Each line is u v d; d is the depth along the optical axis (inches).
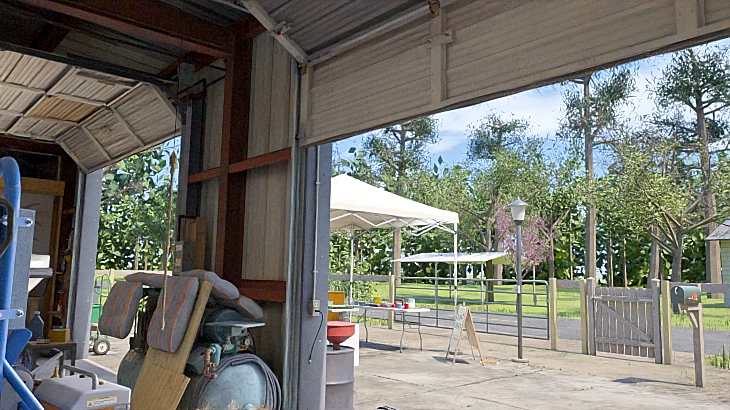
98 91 239.16
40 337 178.98
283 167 186.44
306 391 155.67
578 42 100.49
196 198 230.31
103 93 242.74
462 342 447.28
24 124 298.47
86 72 216.96
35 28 236.39
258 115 202.10
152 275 167.07
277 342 179.24
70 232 380.26
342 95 152.09
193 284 150.68
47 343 177.62
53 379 93.16
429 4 126.34
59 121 285.08
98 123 280.85
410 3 131.51
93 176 340.13
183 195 223.33
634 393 262.08
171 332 146.80
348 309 345.68
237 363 145.08
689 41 84.77
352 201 328.84
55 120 283.90
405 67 134.27
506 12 112.49
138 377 159.89
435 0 124.55
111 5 180.14
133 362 176.40
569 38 102.09
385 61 139.01
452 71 121.98
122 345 389.96
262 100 201.21
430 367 323.72
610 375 308.98
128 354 182.96
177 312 148.40
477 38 118.33
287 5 148.52
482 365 334.64
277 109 192.42
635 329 369.18
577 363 350.31
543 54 105.82
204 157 232.78
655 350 358.31
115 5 180.98
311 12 147.88
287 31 158.32
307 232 160.30
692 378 305.35
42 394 90.11
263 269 191.17
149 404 143.92
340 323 180.67
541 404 235.73
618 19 95.05
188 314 148.72
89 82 228.64
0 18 229.53
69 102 256.98
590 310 393.08
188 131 226.92
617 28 95.42
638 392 264.56
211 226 221.57
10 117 284.94
